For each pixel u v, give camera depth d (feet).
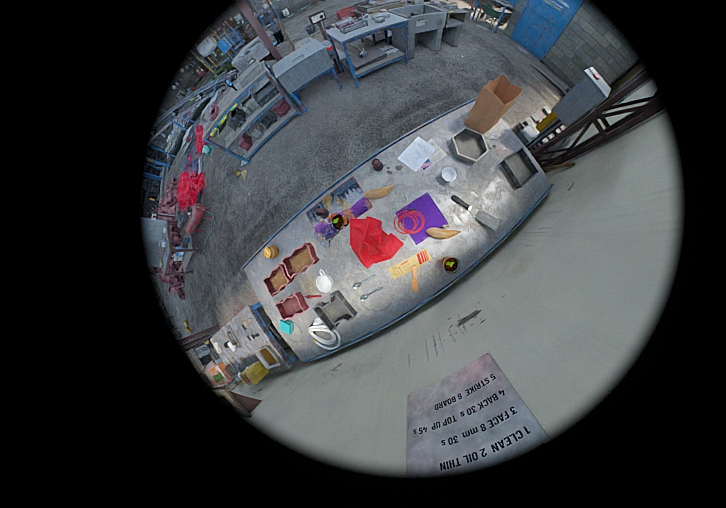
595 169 2.069
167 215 2.663
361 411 0.879
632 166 1.061
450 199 3.038
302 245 2.650
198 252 4.966
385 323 2.655
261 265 2.742
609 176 1.527
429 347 1.643
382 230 2.929
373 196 2.867
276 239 2.853
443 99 6.426
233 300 4.732
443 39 7.232
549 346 0.706
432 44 6.719
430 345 1.673
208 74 8.873
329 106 6.337
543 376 0.520
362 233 2.874
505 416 0.399
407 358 1.621
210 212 5.428
